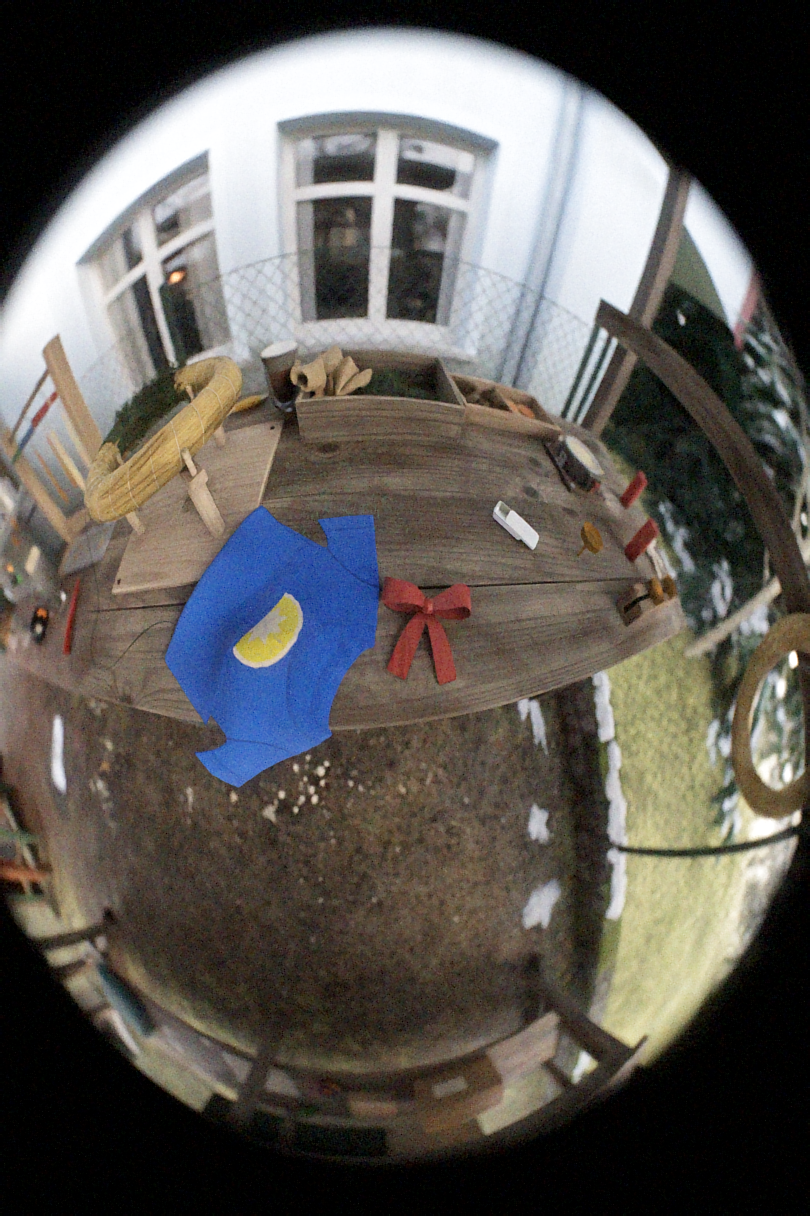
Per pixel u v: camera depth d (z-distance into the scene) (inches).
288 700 9.19
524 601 12.40
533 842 31.40
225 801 30.91
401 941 24.26
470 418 18.53
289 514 13.43
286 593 11.35
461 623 11.63
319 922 24.75
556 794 34.86
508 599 12.36
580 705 36.09
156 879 20.03
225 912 21.98
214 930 19.48
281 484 14.38
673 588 12.05
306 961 20.79
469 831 32.85
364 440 16.42
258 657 9.14
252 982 16.00
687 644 50.34
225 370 8.82
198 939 17.25
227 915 21.81
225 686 8.98
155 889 18.86
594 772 29.89
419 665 10.71
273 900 25.23
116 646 9.06
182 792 29.54
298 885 27.21
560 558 13.96
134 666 8.89
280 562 11.92
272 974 18.05
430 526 13.77
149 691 8.63
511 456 17.79
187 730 34.33
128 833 21.79
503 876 29.13
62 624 11.47
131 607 10.26
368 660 10.63
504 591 12.53
